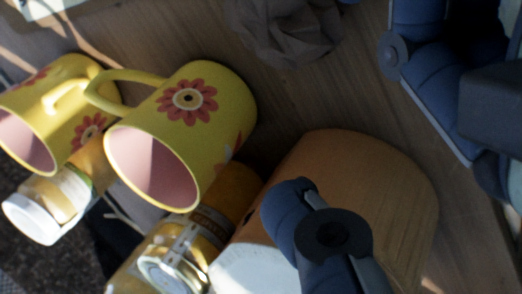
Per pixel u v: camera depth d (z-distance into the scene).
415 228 0.303
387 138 0.329
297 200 0.111
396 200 0.302
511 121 0.076
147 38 0.384
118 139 0.340
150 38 0.382
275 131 0.383
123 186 0.597
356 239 0.097
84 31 0.420
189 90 0.329
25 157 0.440
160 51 0.387
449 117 0.126
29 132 0.450
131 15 0.375
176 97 0.322
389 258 0.275
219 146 0.325
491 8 0.141
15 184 1.707
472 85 0.082
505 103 0.076
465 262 0.375
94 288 1.897
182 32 0.359
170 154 0.383
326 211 0.106
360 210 0.286
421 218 0.313
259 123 0.386
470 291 0.396
